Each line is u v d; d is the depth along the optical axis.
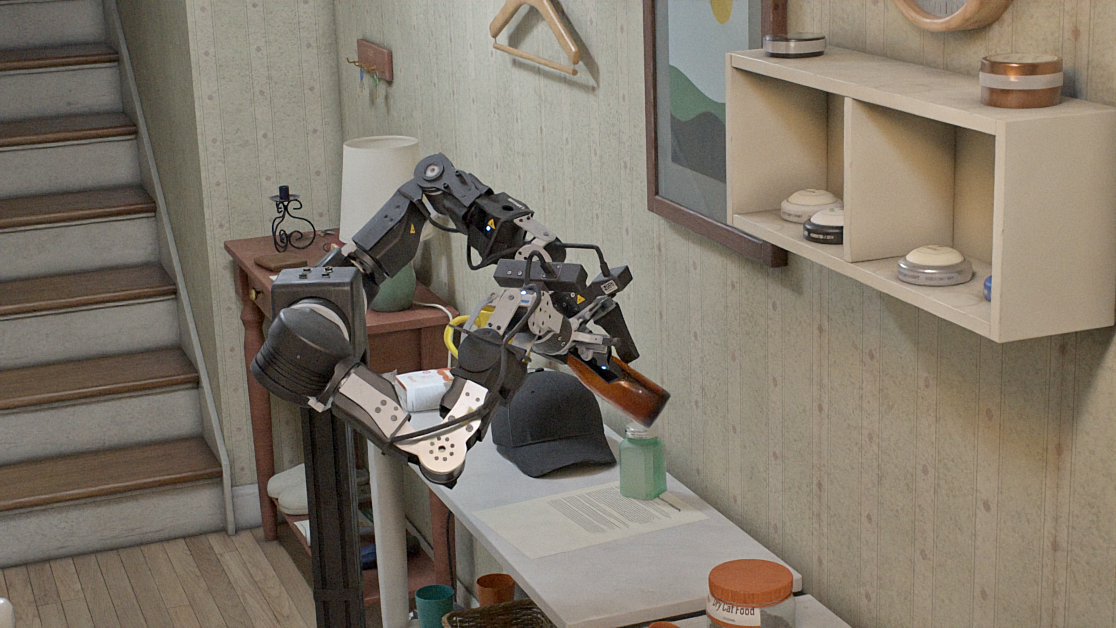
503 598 3.427
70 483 4.734
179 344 5.238
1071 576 1.956
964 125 1.787
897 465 2.273
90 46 5.857
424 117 4.018
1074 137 1.751
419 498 4.479
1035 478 1.996
